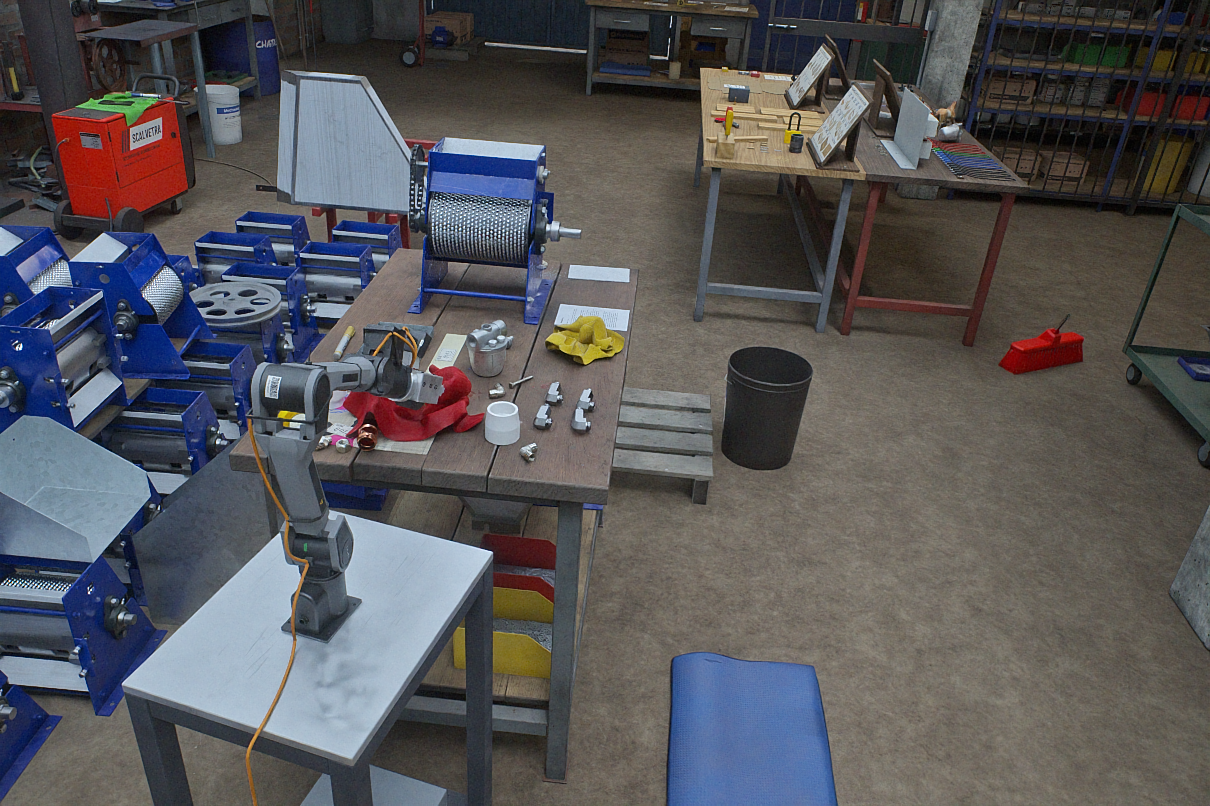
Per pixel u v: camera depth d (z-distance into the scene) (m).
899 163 4.156
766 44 6.371
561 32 11.107
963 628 2.649
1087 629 2.678
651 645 2.511
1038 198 6.725
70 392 2.477
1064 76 8.043
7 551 2.118
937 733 2.306
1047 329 4.161
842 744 2.257
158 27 5.718
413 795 1.770
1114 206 6.665
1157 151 6.422
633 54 9.447
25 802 1.982
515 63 10.253
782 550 2.912
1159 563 2.976
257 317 3.274
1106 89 6.403
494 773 2.121
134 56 6.996
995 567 2.905
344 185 4.304
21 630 2.120
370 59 9.909
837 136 3.995
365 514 2.939
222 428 3.136
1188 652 2.620
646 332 4.274
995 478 3.361
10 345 2.315
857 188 6.653
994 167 4.219
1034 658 2.560
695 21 8.527
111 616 2.186
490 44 11.300
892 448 3.501
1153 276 3.925
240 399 3.051
